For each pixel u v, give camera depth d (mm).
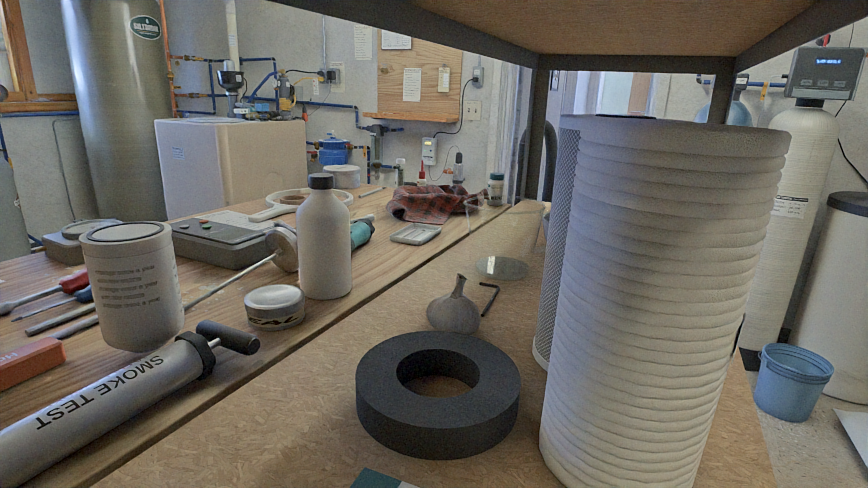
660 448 273
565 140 390
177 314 471
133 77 2951
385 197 1268
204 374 442
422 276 675
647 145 228
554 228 416
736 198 223
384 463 330
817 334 1916
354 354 468
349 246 637
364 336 503
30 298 573
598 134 252
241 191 2684
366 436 356
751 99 2111
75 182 3310
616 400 272
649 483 283
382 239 903
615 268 254
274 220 1007
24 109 2933
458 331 492
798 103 1822
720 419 387
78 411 341
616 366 268
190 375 424
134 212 3180
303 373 432
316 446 343
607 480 289
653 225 236
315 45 3120
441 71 2725
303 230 601
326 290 624
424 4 552
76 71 2883
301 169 3114
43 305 581
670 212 230
